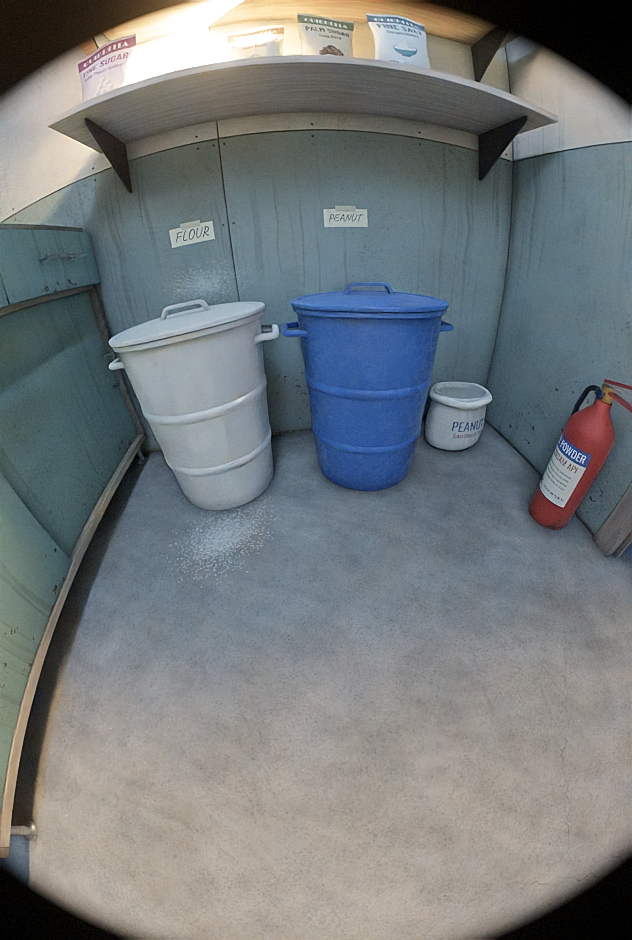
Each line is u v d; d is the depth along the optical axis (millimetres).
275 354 931
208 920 137
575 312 563
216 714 429
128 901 135
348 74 282
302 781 339
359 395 648
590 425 499
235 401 649
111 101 237
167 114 354
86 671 470
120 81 229
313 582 643
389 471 813
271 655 519
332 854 240
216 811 294
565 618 486
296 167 563
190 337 503
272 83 309
